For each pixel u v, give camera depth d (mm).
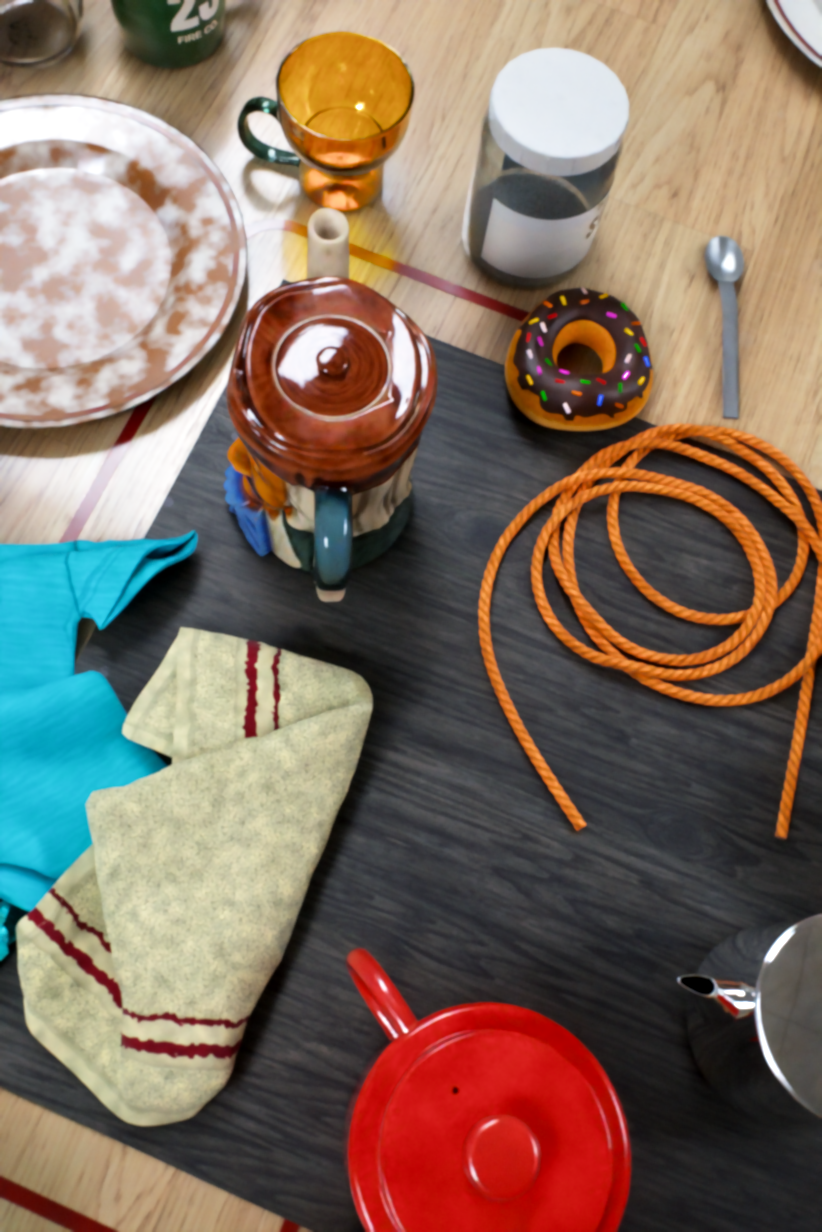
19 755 674
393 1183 536
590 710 736
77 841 667
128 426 786
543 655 747
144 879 635
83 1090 645
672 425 796
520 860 702
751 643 749
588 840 708
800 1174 652
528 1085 552
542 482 789
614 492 779
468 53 915
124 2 841
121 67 890
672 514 787
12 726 667
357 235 850
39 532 757
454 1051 557
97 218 836
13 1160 632
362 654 740
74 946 655
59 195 841
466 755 722
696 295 850
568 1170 541
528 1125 546
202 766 653
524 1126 532
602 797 718
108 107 851
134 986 625
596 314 797
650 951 688
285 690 696
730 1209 643
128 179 844
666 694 743
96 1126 639
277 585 753
